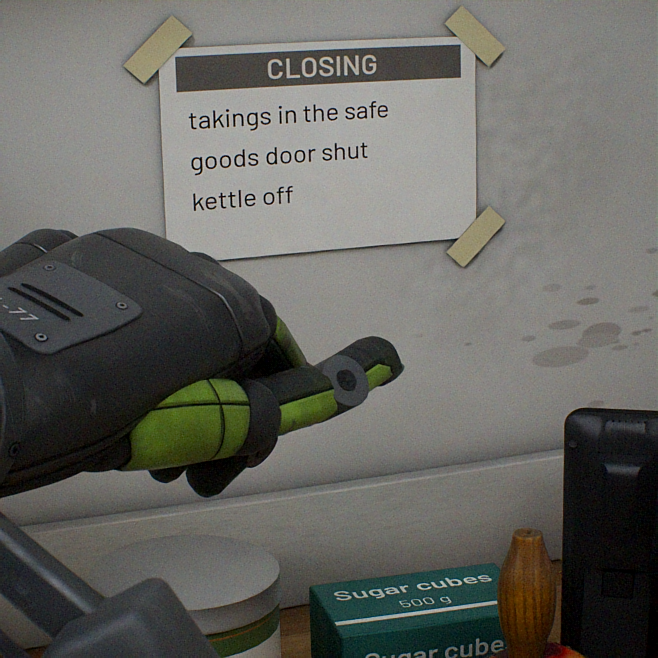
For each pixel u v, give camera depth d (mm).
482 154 888
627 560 770
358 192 864
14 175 795
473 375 925
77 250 393
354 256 876
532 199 907
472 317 914
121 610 248
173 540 745
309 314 876
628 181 928
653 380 973
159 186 824
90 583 698
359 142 856
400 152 866
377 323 892
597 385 959
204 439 379
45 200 804
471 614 781
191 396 374
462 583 821
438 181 879
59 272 377
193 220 833
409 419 917
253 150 835
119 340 361
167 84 808
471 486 924
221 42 815
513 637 629
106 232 406
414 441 922
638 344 962
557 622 873
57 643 250
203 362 377
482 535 936
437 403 921
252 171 838
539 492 943
